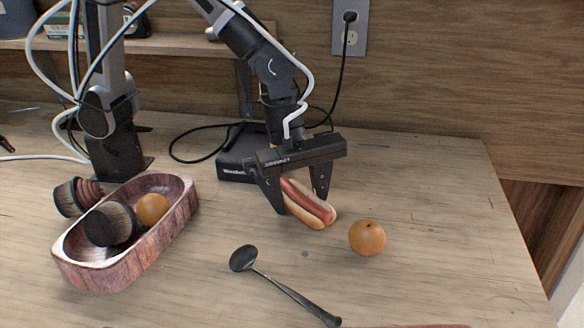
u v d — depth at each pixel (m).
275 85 0.516
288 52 0.491
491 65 0.718
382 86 0.788
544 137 0.771
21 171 0.716
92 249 0.522
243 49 0.506
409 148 0.768
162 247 0.527
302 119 0.551
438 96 0.774
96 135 0.625
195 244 0.545
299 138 0.548
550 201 0.945
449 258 0.514
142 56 0.871
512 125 0.772
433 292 0.467
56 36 0.777
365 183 0.667
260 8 0.755
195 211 0.608
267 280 0.488
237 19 0.491
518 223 1.001
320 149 0.500
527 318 0.432
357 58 0.768
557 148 0.777
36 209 0.617
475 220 0.579
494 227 0.565
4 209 0.617
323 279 0.488
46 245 0.545
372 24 0.726
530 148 0.790
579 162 0.783
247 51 0.506
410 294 0.465
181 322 0.436
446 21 0.694
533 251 1.039
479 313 0.440
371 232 0.494
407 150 0.761
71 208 0.568
